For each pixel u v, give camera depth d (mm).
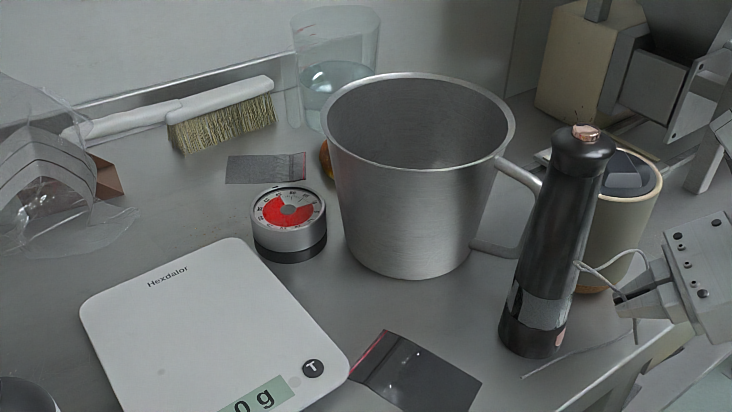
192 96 762
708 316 352
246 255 585
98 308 529
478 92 583
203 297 540
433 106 620
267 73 874
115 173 725
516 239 632
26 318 543
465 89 593
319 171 734
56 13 699
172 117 728
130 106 779
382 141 641
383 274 582
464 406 470
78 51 736
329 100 564
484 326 537
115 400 475
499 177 724
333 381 469
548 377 493
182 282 555
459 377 492
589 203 410
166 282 555
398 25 1010
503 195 695
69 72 743
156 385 465
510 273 591
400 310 552
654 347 536
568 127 407
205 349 493
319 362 480
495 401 475
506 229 645
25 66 710
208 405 451
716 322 353
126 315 523
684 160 1021
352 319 543
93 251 616
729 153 340
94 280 582
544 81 1145
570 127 406
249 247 595
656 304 385
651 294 394
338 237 634
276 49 897
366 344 520
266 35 875
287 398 456
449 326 536
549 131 1120
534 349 499
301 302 559
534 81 1324
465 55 1147
